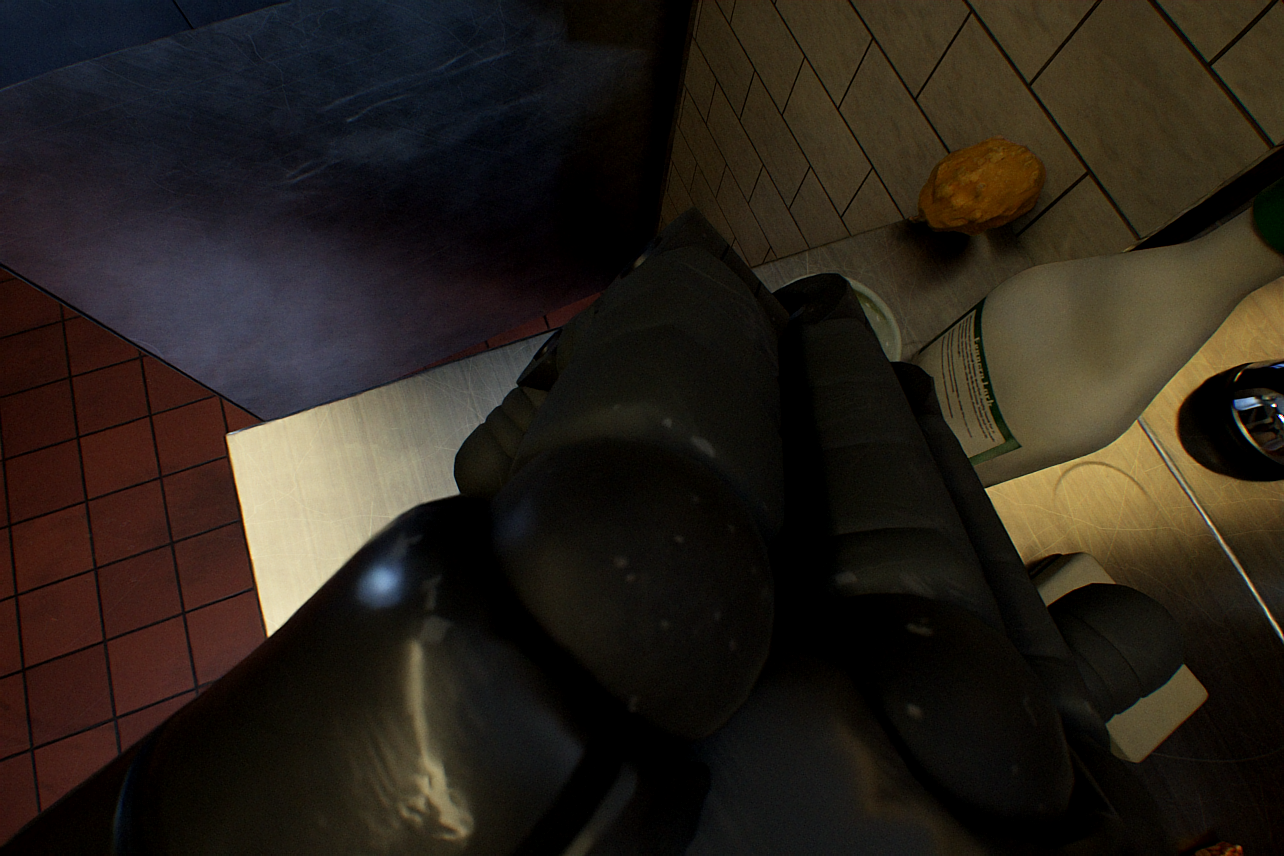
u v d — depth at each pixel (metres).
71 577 1.221
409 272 1.056
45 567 1.224
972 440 0.329
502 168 0.937
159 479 1.291
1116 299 0.244
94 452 1.301
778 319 0.053
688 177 1.001
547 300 1.376
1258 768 0.340
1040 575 0.351
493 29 0.722
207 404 1.348
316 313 1.034
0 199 0.630
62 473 1.284
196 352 0.978
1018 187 0.379
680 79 0.886
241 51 0.614
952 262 0.434
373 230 0.924
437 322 1.241
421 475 0.366
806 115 0.642
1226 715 0.348
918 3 0.463
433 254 1.043
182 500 1.280
